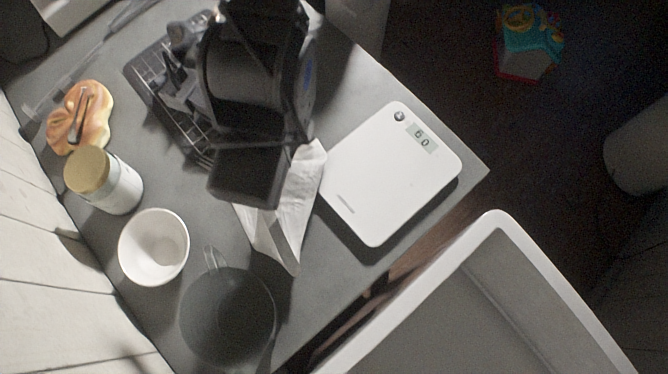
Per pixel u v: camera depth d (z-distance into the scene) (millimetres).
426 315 743
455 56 1601
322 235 584
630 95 1573
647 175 1261
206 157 604
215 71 236
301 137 275
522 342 729
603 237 1427
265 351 550
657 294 987
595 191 1468
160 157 614
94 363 387
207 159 611
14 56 674
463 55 1603
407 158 589
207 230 587
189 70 369
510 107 1547
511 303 684
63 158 618
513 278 613
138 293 569
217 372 545
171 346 552
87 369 363
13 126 603
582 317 513
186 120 624
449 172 584
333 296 565
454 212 1453
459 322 739
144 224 556
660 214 1339
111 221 593
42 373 296
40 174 592
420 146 593
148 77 644
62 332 367
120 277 574
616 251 1415
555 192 1468
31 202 495
